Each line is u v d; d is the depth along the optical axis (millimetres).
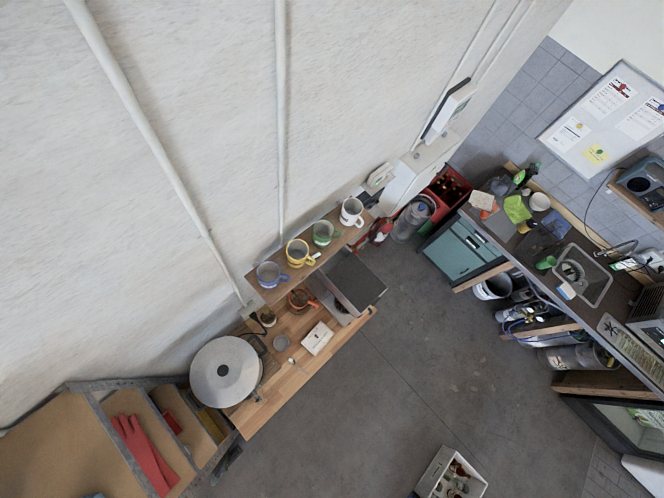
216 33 377
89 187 411
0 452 706
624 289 2139
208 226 700
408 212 2625
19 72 275
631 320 1988
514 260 2098
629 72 1591
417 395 2512
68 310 571
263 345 1193
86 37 280
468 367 2672
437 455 2336
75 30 281
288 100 569
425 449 2366
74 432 741
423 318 2782
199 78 406
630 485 2505
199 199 601
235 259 962
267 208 850
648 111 1626
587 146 1924
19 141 315
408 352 2639
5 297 448
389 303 2785
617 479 2508
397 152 1370
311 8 450
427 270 2981
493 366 2711
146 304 769
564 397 2616
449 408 2513
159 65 357
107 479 717
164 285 761
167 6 318
